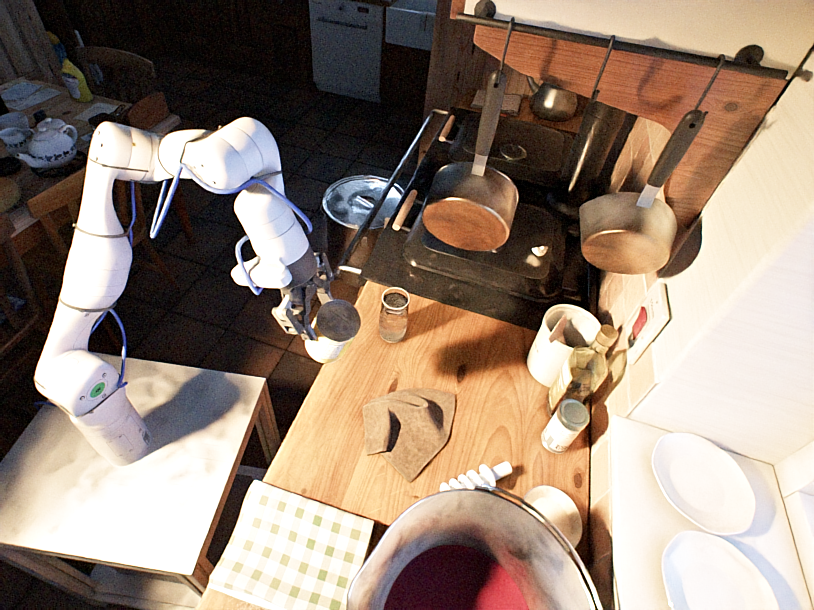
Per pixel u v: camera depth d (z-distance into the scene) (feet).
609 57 2.127
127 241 2.628
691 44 1.993
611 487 2.638
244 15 12.750
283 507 2.615
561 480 2.944
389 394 3.276
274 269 2.052
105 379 2.694
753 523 2.323
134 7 12.870
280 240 2.089
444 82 7.687
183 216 7.804
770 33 1.883
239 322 7.134
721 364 2.221
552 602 2.226
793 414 2.280
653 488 2.414
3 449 5.233
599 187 5.181
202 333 6.939
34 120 6.451
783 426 2.354
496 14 2.163
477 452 3.037
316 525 2.561
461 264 4.104
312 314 7.352
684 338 2.296
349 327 2.487
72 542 2.869
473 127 5.961
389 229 4.620
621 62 2.124
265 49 12.721
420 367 3.478
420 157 8.782
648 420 2.667
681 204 2.468
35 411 5.891
